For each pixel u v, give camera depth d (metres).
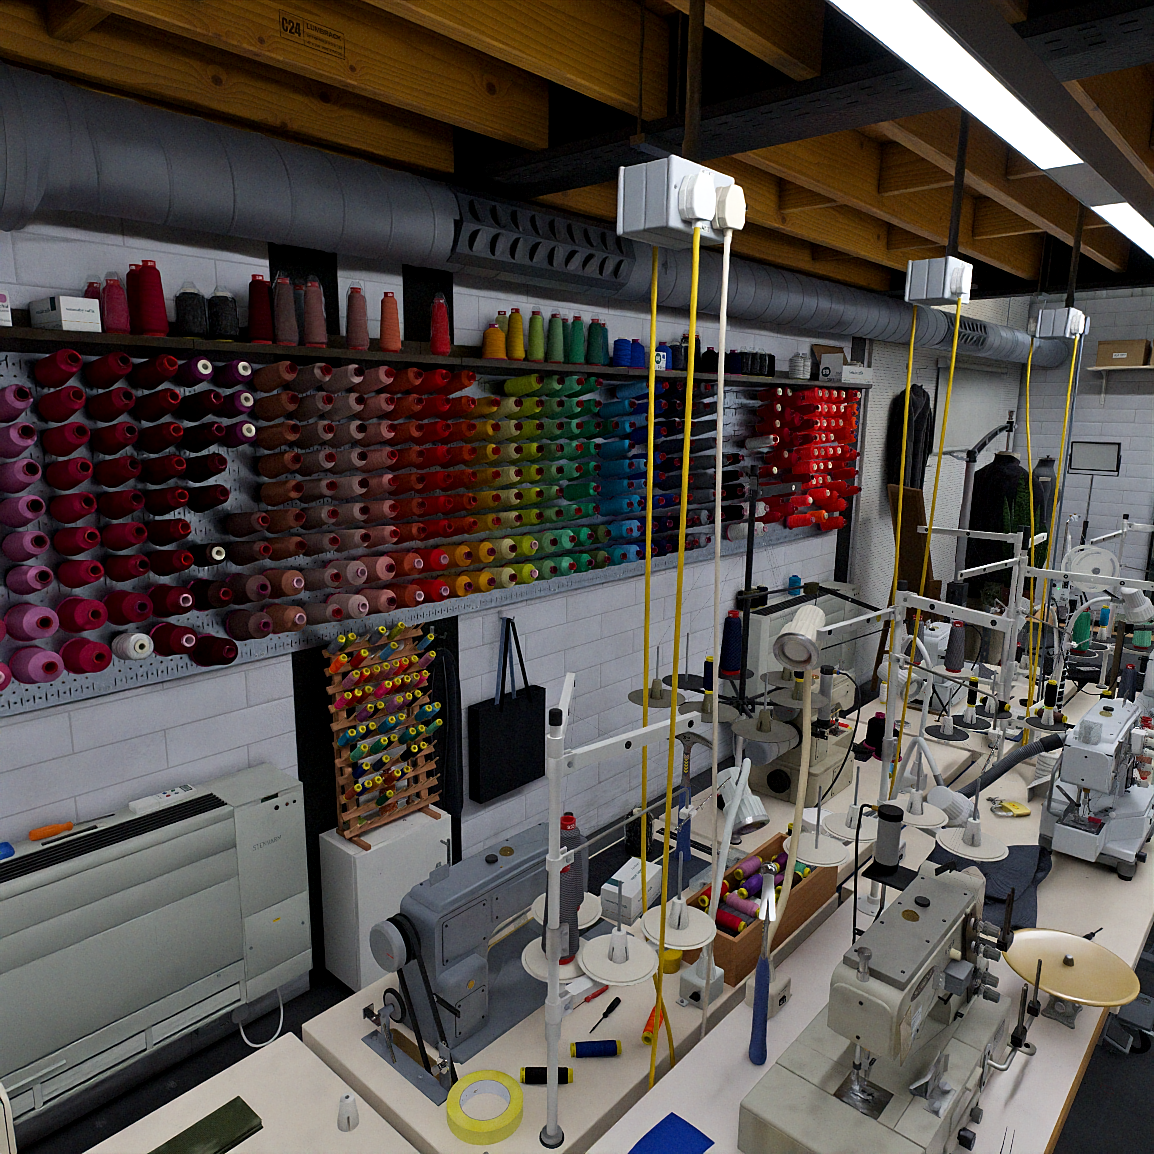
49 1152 2.125
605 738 3.700
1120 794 2.105
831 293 3.909
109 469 1.936
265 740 2.470
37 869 1.907
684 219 1.086
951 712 3.101
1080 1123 2.247
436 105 1.918
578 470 3.024
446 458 2.586
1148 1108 2.300
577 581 3.409
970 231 3.464
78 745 2.090
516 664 3.215
